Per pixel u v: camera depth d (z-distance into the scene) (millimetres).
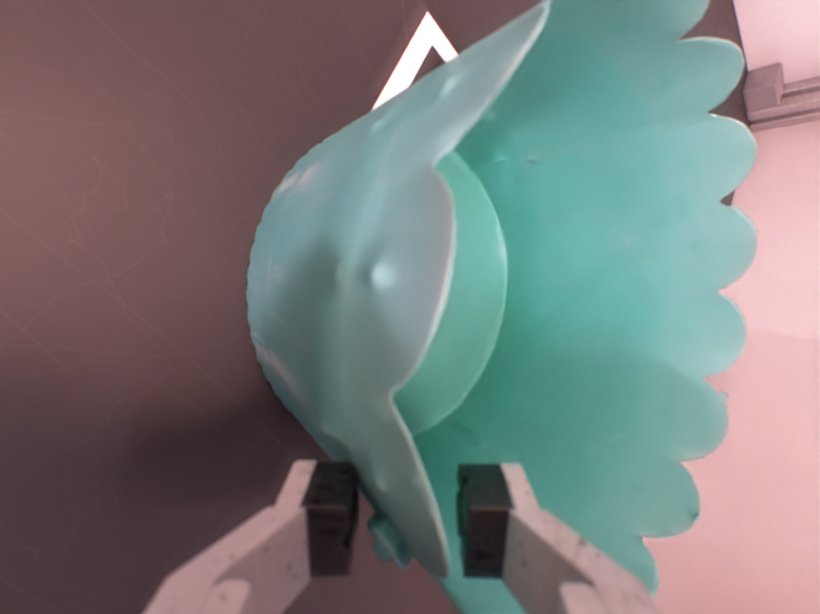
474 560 84
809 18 477
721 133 158
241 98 153
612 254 215
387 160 85
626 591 62
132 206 136
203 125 146
